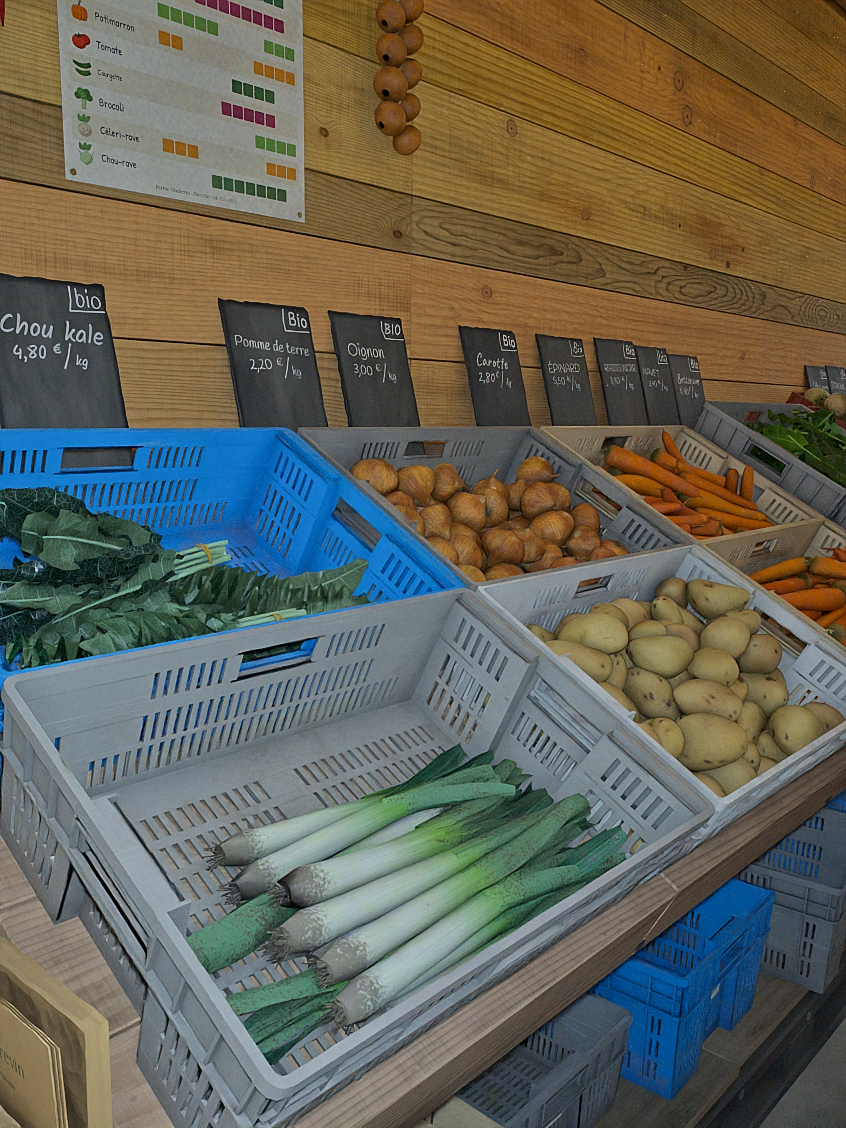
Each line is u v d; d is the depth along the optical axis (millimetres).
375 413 1883
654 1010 1626
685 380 2848
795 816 1420
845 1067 1992
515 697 1168
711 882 1236
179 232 1585
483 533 1629
